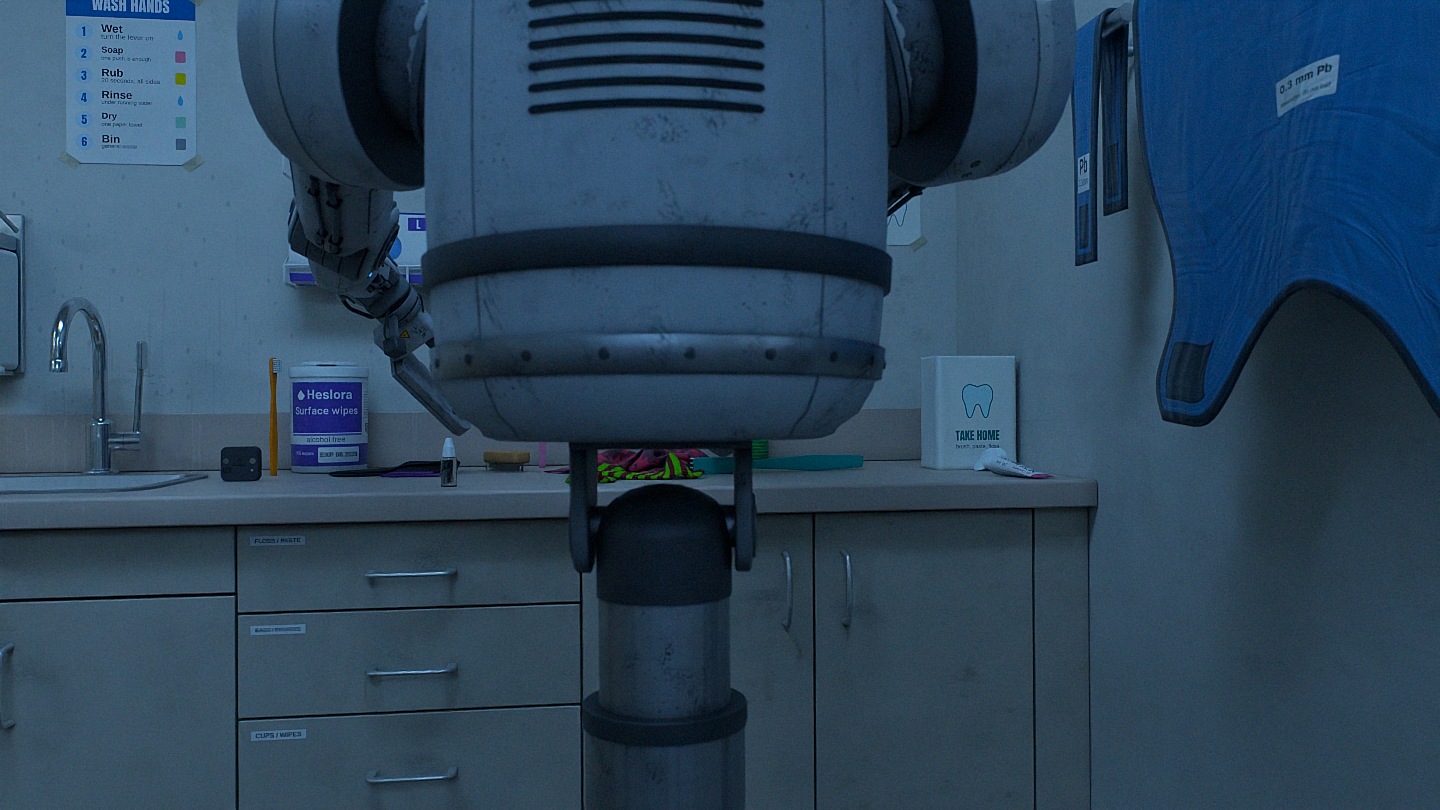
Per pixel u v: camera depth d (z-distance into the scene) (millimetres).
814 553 1529
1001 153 827
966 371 1796
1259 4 1006
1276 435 1164
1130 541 1468
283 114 788
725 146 629
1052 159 1697
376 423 1943
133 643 1397
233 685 1414
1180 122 1133
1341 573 1067
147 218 1909
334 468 1806
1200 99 1097
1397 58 842
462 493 1430
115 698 1394
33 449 1863
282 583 1424
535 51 636
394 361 1652
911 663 1544
